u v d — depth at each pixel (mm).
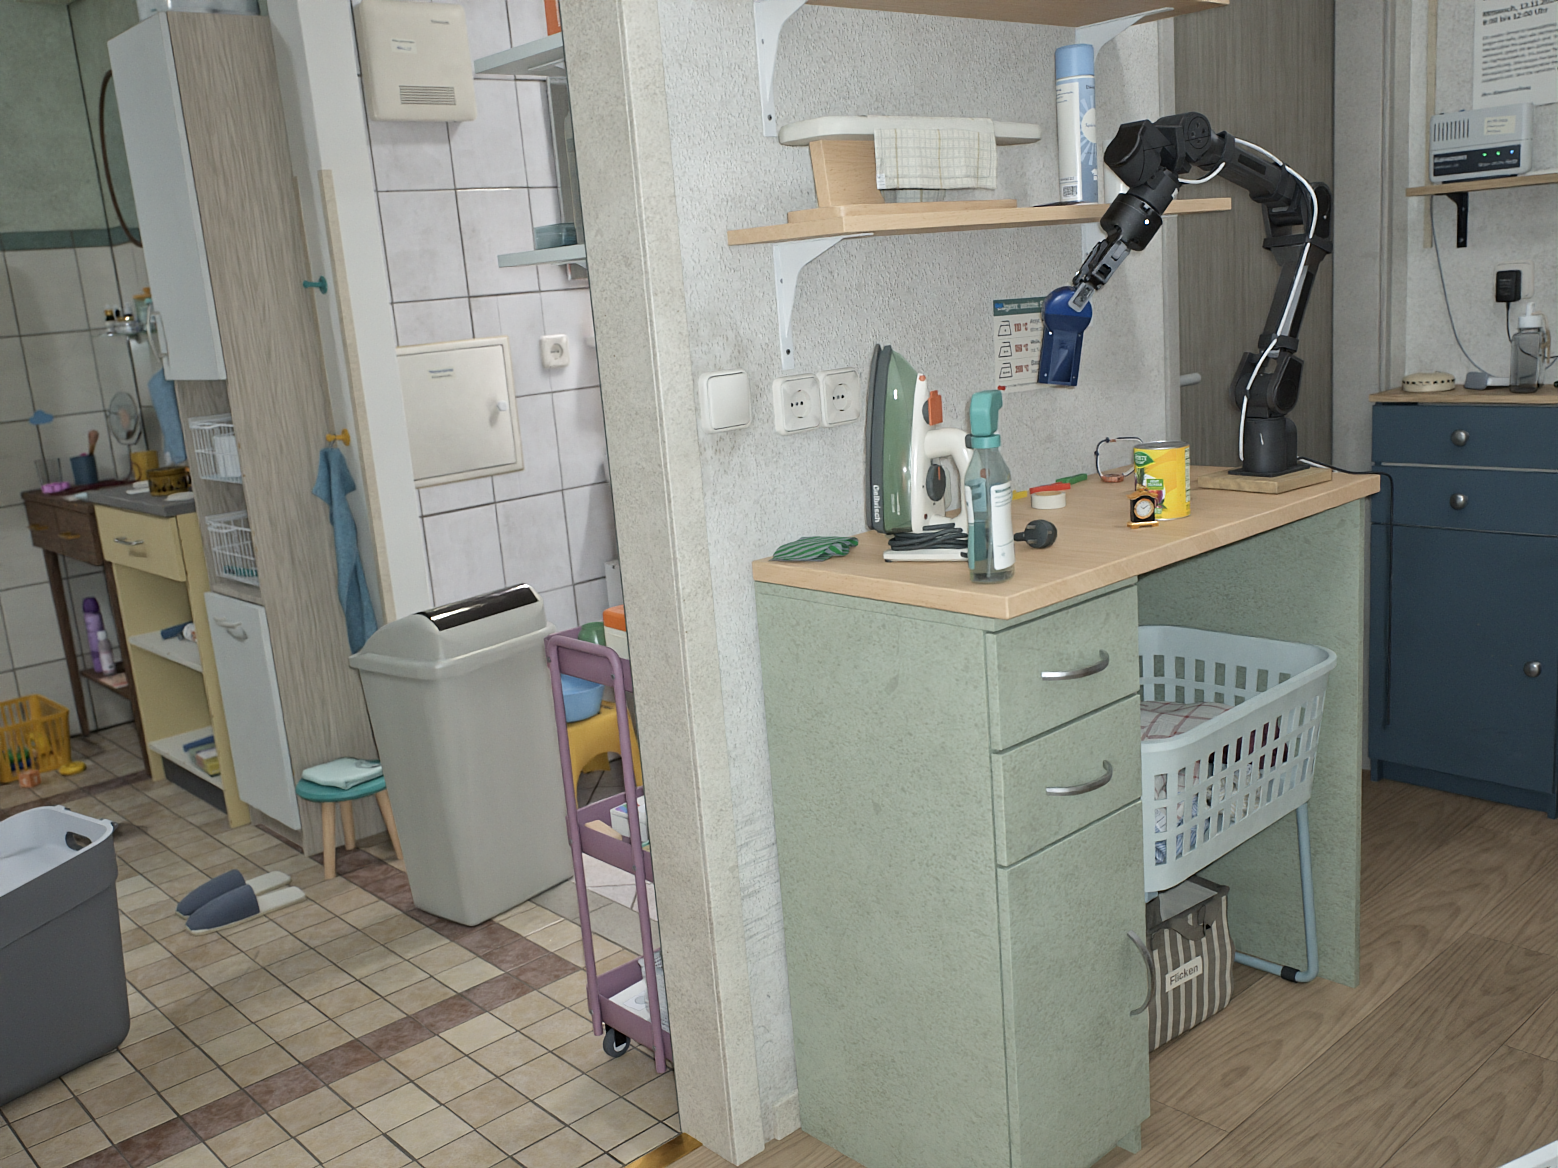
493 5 3366
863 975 1935
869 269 2040
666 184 1768
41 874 2348
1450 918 2600
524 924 2897
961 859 1746
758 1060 2067
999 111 2191
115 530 3737
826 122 1728
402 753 2883
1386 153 3029
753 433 1926
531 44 1887
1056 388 2364
